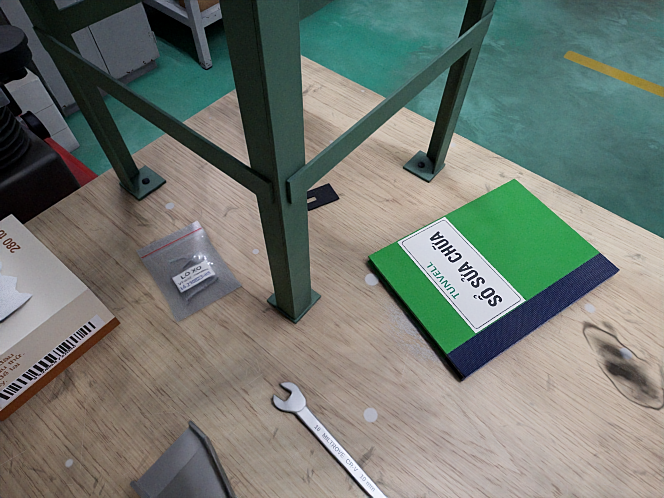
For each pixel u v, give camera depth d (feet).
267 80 0.645
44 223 1.545
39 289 1.147
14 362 1.092
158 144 1.782
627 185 5.305
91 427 1.168
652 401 1.239
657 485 1.119
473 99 6.180
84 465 1.116
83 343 1.255
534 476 1.124
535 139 5.736
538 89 6.343
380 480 1.112
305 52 6.743
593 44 7.045
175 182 1.667
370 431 1.177
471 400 1.230
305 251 1.112
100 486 1.091
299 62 0.681
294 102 0.728
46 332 1.121
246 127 0.770
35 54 4.975
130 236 1.521
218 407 1.204
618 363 1.298
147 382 1.238
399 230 1.561
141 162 1.723
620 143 5.728
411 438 1.170
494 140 5.708
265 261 1.475
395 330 1.344
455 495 1.096
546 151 5.612
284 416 1.194
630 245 1.546
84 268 1.445
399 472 1.123
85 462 1.120
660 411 1.224
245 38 0.611
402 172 1.723
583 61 6.769
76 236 1.516
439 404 1.221
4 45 2.203
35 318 1.101
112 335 1.315
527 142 5.700
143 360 1.274
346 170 1.723
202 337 1.318
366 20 7.307
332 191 1.649
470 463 1.138
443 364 1.287
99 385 1.231
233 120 1.875
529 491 1.105
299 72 0.695
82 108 1.340
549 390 1.250
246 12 0.575
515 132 5.805
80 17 1.222
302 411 1.187
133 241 1.510
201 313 1.362
